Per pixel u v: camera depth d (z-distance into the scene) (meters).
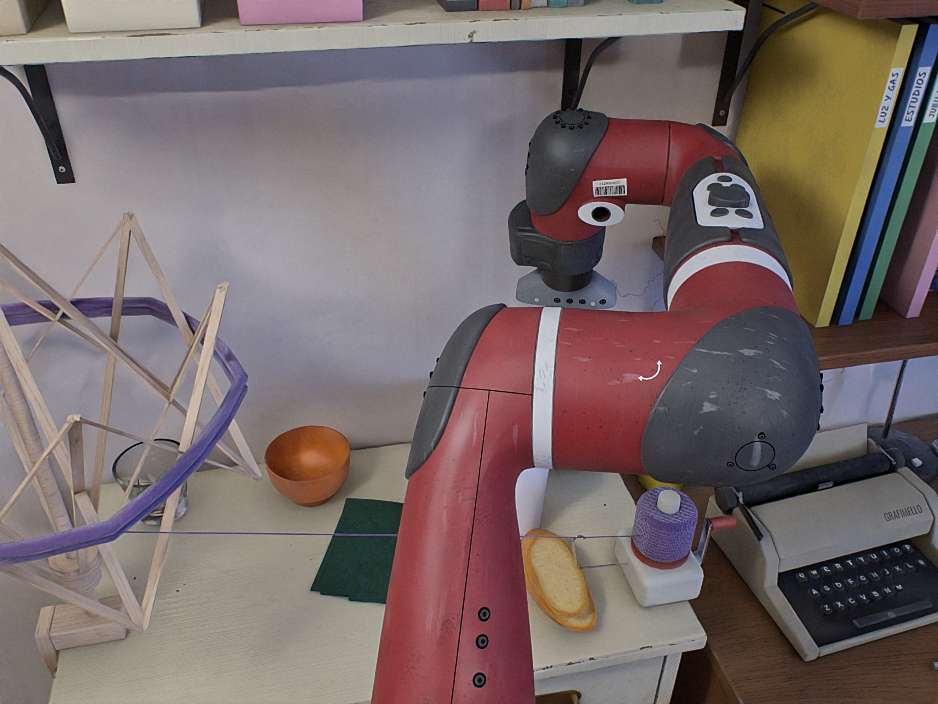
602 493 1.174
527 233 0.914
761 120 1.035
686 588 0.999
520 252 0.935
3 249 0.710
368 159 1.024
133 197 0.987
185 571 1.051
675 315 0.511
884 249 0.941
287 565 1.061
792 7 0.947
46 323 1.051
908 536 1.187
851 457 1.283
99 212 0.988
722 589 1.173
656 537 0.971
